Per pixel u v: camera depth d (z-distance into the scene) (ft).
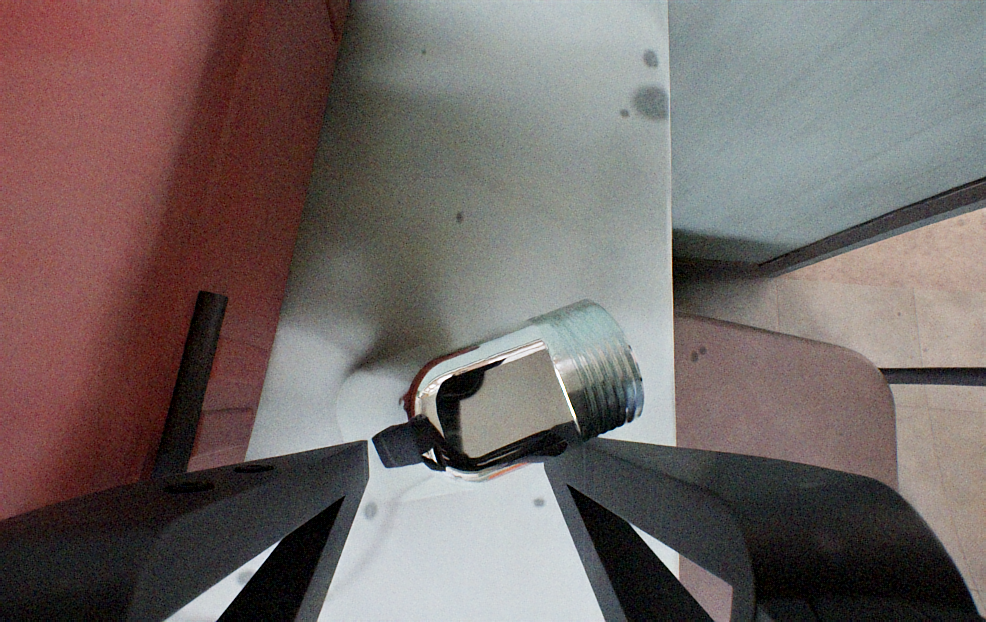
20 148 0.284
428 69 0.627
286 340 0.553
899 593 0.169
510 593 0.540
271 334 0.530
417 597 0.528
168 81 0.302
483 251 0.598
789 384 1.643
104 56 0.298
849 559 0.169
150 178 0.293
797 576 0.167
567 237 0.614
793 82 1.357
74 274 0.276
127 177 0.288
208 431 0.404
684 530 0.208
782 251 2.781
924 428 3.295
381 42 0.625
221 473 0.257
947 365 3.388
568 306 0.331
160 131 0.297
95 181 0.285
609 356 0.296
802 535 0.171
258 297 0.475
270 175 0.455
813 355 1.670
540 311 0.594
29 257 0.275
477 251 0.597
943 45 1.252
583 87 0.649
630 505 0.258
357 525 0.532
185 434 0.334
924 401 3.327
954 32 1.220
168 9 0.307
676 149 1.735
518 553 0.547
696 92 1.418
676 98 1.450
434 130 0.615
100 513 0.181
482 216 0.605
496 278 0.594
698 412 1.590
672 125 1.589
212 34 0.322
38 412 0.264
